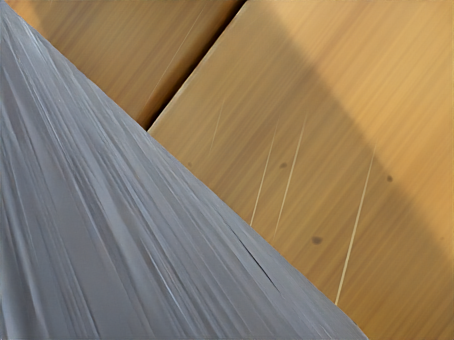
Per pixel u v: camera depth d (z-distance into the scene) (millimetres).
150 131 284
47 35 299
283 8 280
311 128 271
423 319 252
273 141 273
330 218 264
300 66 275
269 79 277
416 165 260
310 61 274
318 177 267
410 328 253
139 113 286
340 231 263
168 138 282
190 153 279
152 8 291
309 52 275
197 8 287
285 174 270
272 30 279
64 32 298
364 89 268
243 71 279
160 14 290
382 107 266
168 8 290
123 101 288
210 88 281
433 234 256
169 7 290
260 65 278
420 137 262
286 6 280
